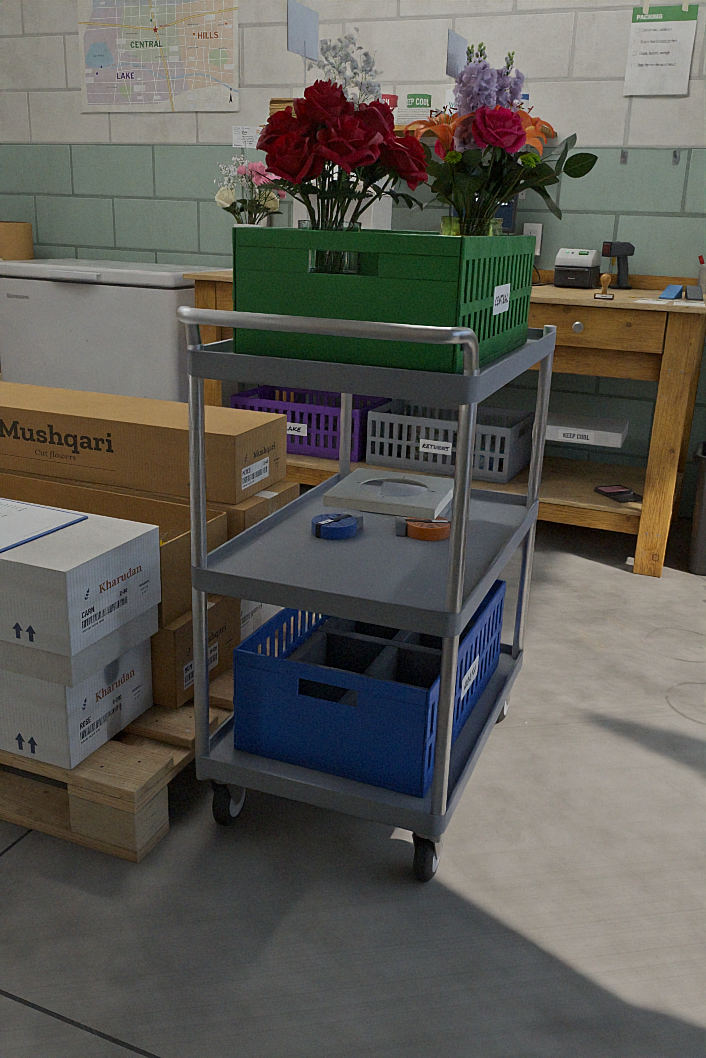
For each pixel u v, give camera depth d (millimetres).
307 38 1399
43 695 1567
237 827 1691
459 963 1399
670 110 3241
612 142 3341
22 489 2121
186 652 1801
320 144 1304
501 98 1597
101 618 1559
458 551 1324
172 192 4080
